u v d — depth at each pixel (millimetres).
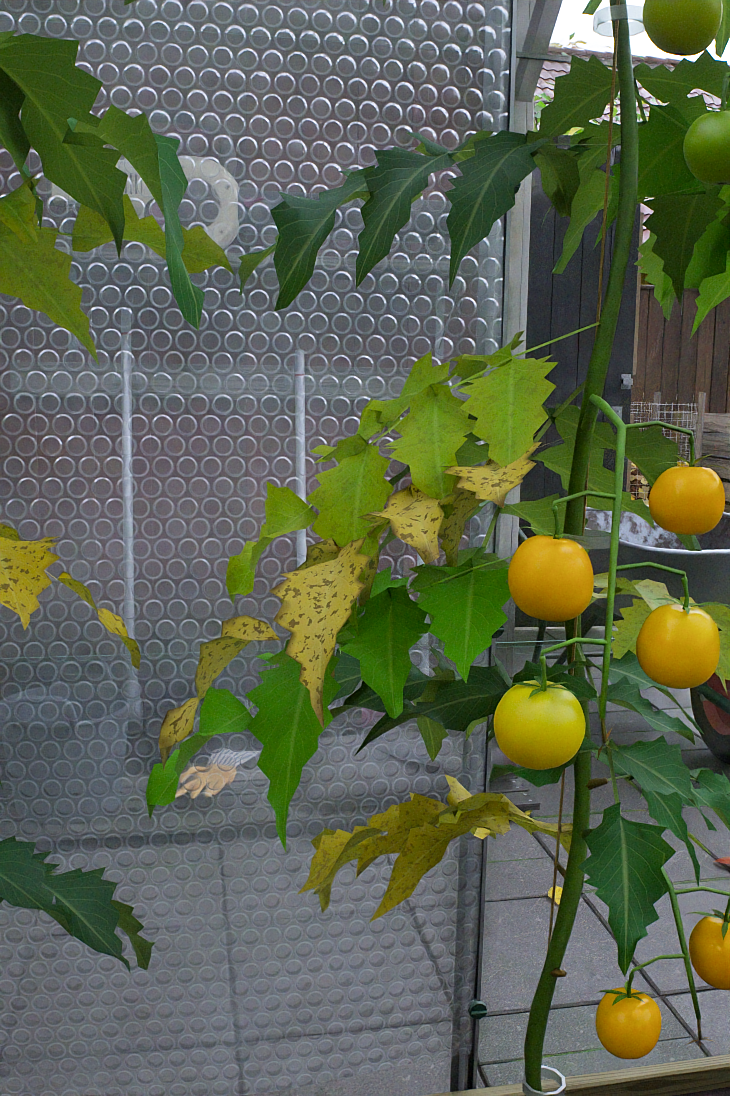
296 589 572
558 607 498
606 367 614
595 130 698
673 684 512
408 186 638
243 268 774
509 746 489
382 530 647
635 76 646
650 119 647
